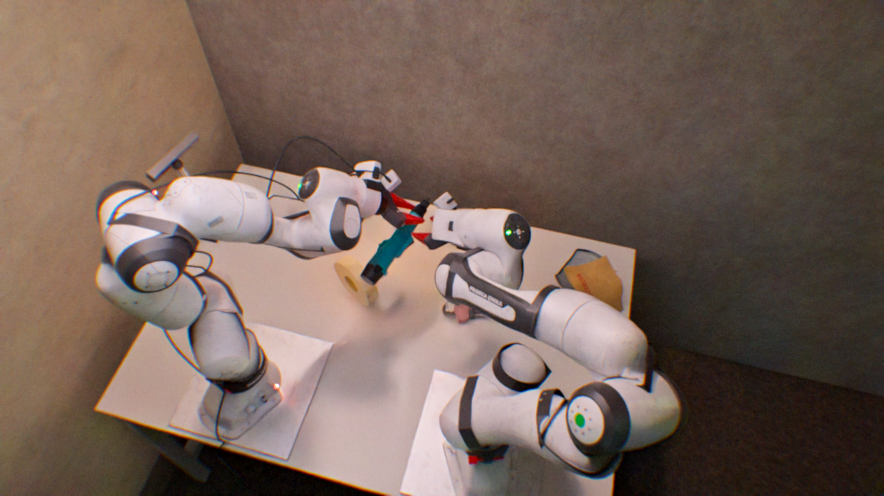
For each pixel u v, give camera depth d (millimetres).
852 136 1471
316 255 1305
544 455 1021
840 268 1860
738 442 2288
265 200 1098
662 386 933
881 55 1290
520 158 1833
